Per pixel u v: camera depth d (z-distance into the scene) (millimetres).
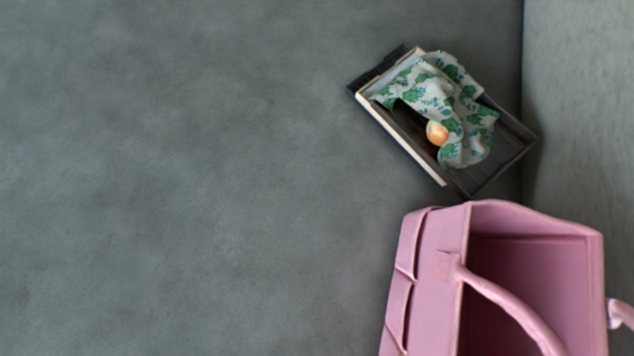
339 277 606
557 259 404
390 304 549
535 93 643
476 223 479
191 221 642
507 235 521
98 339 585
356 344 573
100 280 613
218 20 784
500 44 748
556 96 582
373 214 639
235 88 729
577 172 504
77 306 602
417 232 495
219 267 615
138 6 799
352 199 649
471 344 553
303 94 721
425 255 467
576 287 369
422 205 643
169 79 739
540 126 609
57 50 764
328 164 671
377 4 789
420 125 619
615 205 436
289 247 624
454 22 769
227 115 709
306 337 577
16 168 682
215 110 713
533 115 636
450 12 777
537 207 578
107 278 614
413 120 623
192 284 607
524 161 638
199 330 584
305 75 735
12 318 599
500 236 542
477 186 582
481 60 737
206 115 710
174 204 653
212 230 636
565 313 375
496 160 596
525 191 618
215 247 626
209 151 685
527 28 721
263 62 747
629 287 404
